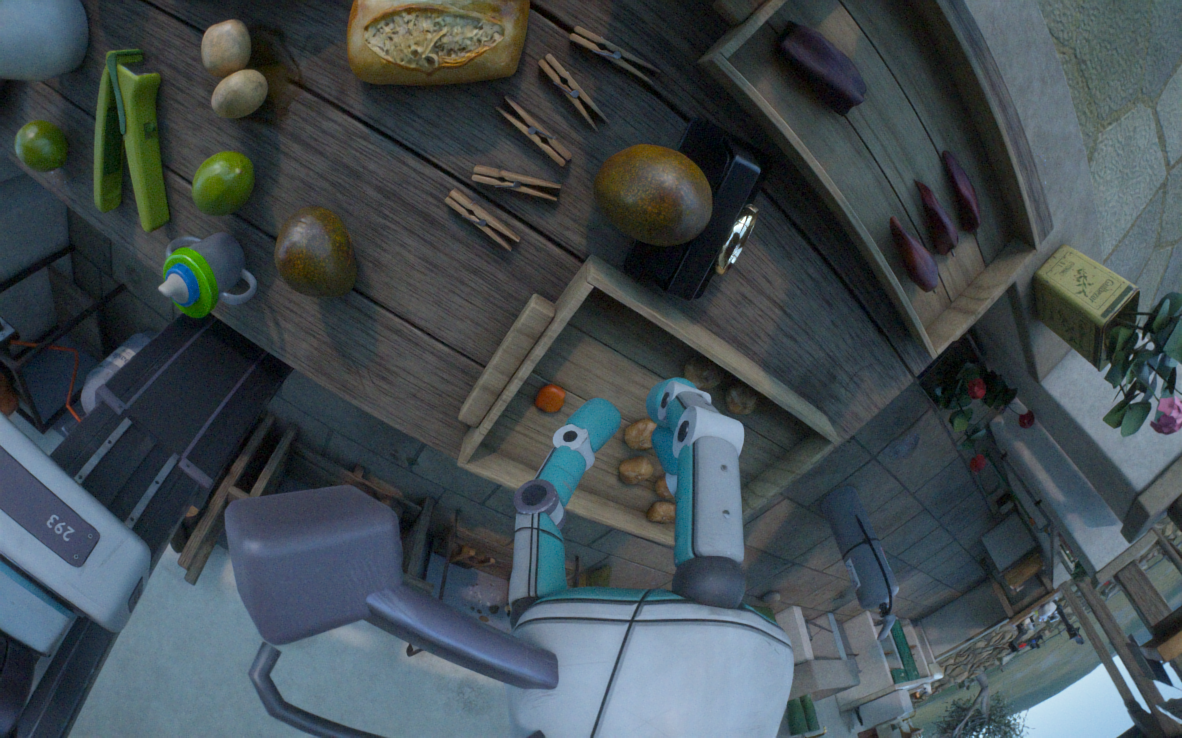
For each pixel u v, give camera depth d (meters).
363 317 0.400
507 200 0.342
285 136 0.287
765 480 0.526
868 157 0.306
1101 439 0.520
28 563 0.114
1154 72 0.590
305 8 0.224
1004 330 0.746
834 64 0.244
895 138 0.293
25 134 0.171
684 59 0.276
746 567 2.299
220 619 1.045
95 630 0.197
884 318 0.414
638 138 0.315
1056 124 0.375
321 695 1.120
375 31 0.220
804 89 0.277
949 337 0.377
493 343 0.423
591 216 0.353
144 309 1.185
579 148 0.319
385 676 1.351
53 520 0.141
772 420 0.484
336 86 0.270
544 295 0.395
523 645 0.067
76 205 0.273
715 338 0.413
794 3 0.235
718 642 0.068
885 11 0.227
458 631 0.059
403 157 0.313
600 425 0.164
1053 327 0.545
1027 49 0.321
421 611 0.057
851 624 3.252
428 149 0.312
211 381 0.472
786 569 2.377
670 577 2.306
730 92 0.284
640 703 0.062
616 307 0.394
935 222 0.322
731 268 0.382
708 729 0.058
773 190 0.338
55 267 0.909
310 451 1.543
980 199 0.317
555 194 0.341
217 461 0.430
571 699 0.064
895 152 0.301
